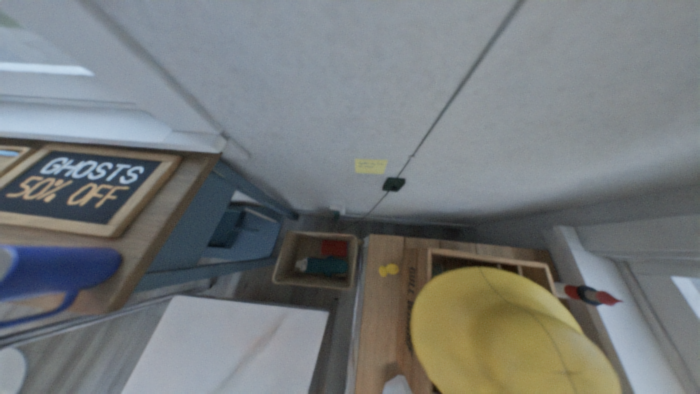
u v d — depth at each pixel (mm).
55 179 327
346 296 908
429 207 720
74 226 280
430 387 304
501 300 322
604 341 420
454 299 344
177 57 207
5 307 884
